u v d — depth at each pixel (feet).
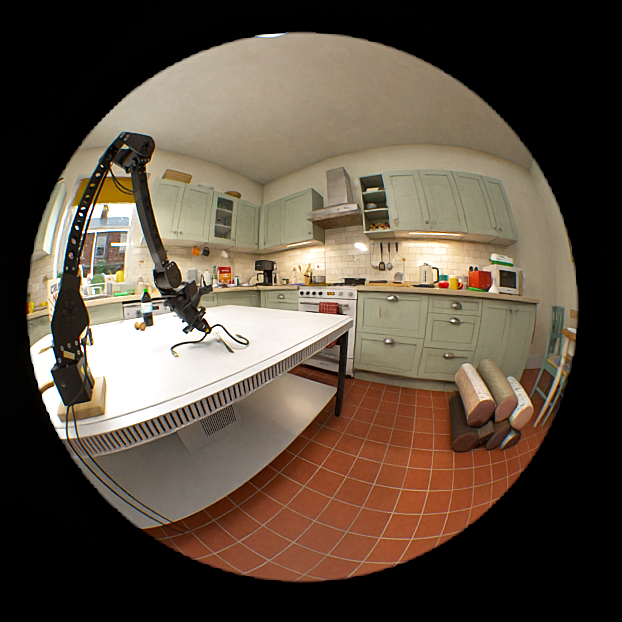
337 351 5.074
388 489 1.298
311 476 1.836
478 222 2.810
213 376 0.995
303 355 1.632
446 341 3.314
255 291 6.690
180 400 0.691
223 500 1.132
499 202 1.984
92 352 0.797
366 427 2.925
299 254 7.856
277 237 7.177
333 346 4.824
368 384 4.668
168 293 1.321
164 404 0.616
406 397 3.699
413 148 3.948
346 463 2.057
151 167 3.270
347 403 3.874
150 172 3.344
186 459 1.292
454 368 3.164
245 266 8.459
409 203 4.087
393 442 2.327
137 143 0.350
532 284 1.934
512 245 2.451
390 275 5.727
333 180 5.621
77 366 0.244
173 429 0.573
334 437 2.756
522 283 1.821
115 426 0.295
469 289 3.070
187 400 0.707
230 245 6.546
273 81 1.608
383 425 2.882
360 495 1.325
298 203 6.391
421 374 3.719
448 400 2.757
